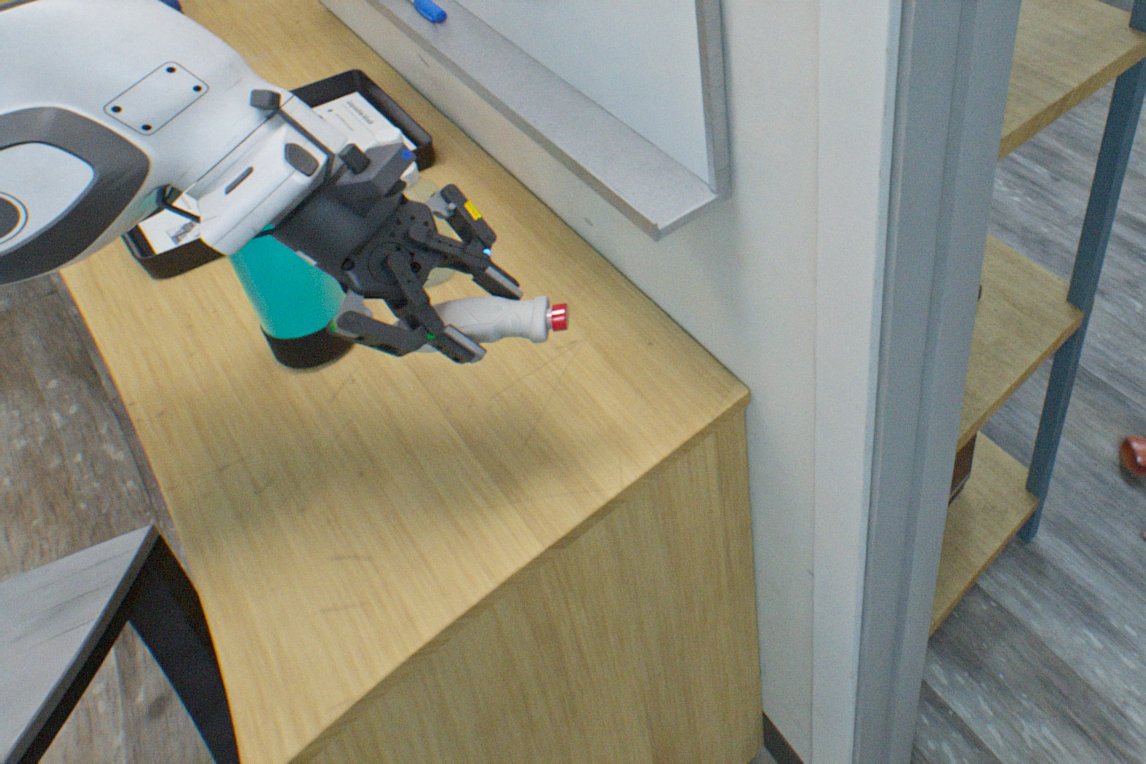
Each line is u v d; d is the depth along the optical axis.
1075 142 2.634
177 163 0.564
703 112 0.694
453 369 0.877
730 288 0.820
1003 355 1.190
